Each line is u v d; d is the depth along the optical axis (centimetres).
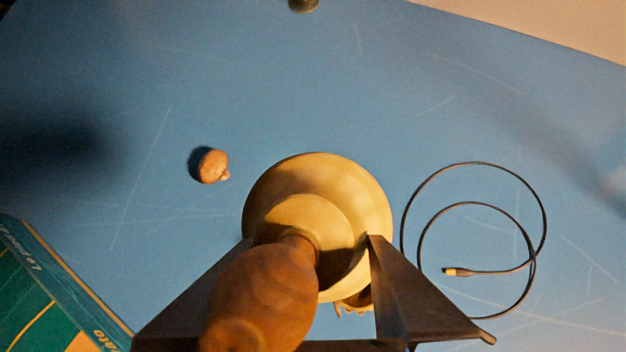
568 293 47.3
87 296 48.5
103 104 62.0
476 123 55.7
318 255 16.7
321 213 17.7
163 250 53.3
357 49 61.3
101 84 63.3
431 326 10.8
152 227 54.5
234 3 66.4
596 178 51.7
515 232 50.3
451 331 10.6
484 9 59.1
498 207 51.6
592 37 55.2
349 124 57.2
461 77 58.3
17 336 39.1
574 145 53.5
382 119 57.1
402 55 60.3
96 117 61.3
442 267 49.7
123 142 59.3
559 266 48.4
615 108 54.8
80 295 47.0
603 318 45.9
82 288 49.6
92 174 58.0
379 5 63.9
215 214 54.4
